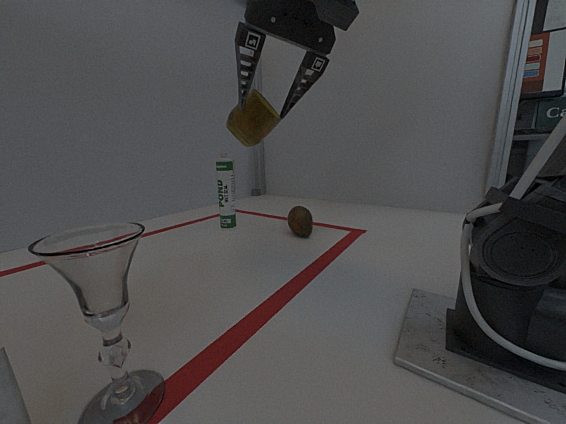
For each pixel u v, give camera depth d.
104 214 0.767
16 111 0.591
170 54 0.888
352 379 0.238
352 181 1.069
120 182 0.796
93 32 0.698
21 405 0.143
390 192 0.984
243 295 0.386
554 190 0.192
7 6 0.563
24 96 0.600
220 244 0.612
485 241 0.220
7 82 0.575
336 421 0.201
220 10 1.048
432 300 0.346
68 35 0.655
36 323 0.332
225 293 0.393
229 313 0.343
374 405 0.213
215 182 1.123
